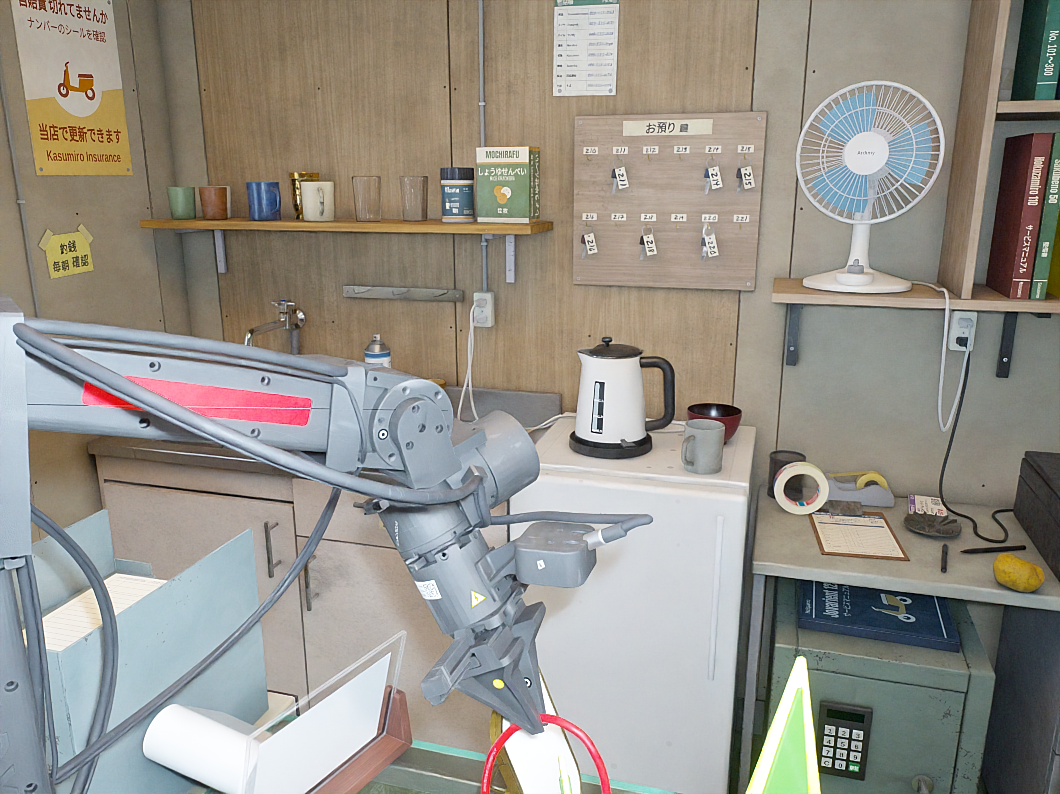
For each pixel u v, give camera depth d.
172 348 0.445
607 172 1.952
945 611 1.757
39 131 1.879
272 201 2.079
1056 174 1.500
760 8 1.789
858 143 1.602
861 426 1.946
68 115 1.951
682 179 1.908
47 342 0.362
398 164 2.112
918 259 1.824
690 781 1.750
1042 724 1.633
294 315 2.279
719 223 1.909
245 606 0.803
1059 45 1.463
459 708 1.927
